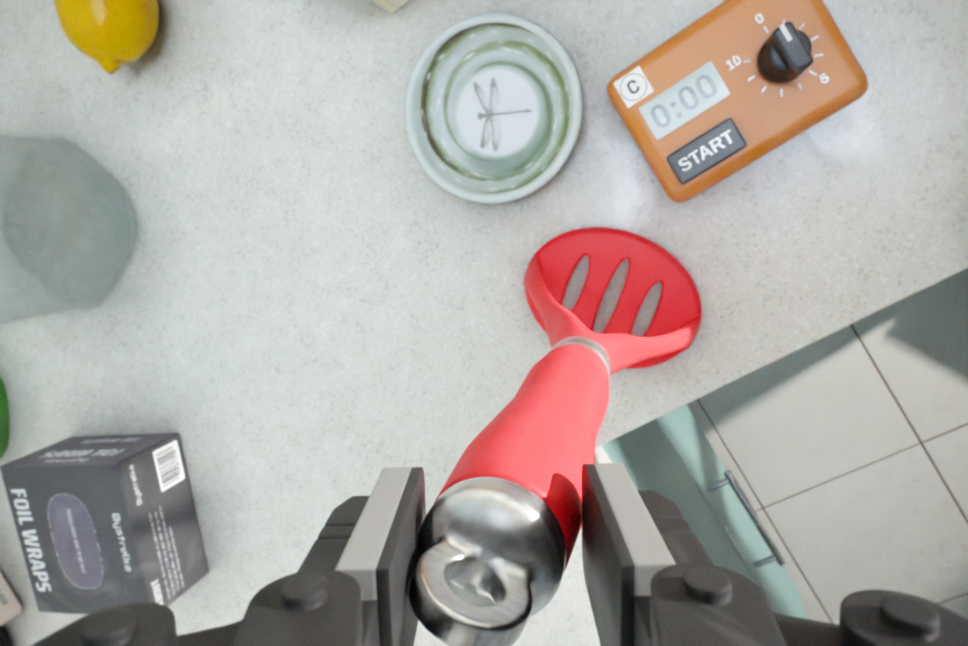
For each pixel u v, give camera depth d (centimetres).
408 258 38.6
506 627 8.7
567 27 33.9
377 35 36.5
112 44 36.4
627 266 35.5
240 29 38.5
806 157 32.2
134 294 44.2
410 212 38.0
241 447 44.5
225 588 47.3
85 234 44.3
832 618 127.2
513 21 32.2
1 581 52.3
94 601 43.2
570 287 36.5
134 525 41.2
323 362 41.5
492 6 34.6
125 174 42.5
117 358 45.7
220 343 43.2
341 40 37.1
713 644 6.1
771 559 88.9
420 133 35.0
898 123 31.0
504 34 33.2
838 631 6.7
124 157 42.3
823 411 120.0
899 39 30.3
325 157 38.7
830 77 28.7
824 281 33.1
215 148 40.5
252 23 38.2
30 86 43.0
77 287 45.3
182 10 39.2
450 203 37.3
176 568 44.3
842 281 32.9
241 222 41.0
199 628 48.7
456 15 35.2
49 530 42.9
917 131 30.8
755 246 33.6
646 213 34.7
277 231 40.5
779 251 33.4
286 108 38.7
